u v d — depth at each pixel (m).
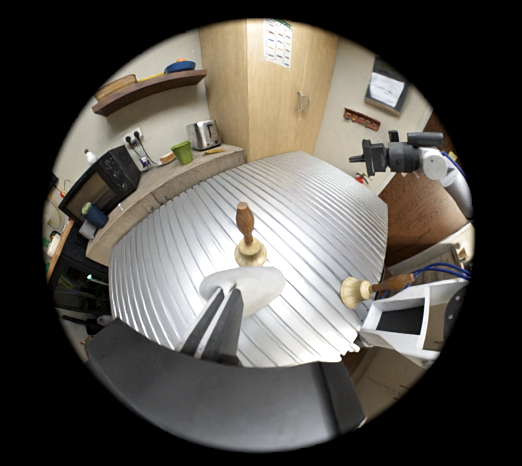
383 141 0.386
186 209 0.338
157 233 0.286
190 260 0.245
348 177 0.517
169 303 0.185
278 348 0.151
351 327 0.164
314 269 0.241
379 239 0.282
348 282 0.203
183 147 0.355
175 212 0.342
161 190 0.373
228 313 0.052
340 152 0.771
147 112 0.249
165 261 0.239
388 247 0.809
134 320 0.142
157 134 0.411
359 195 0.419
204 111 0.498
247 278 0.107
